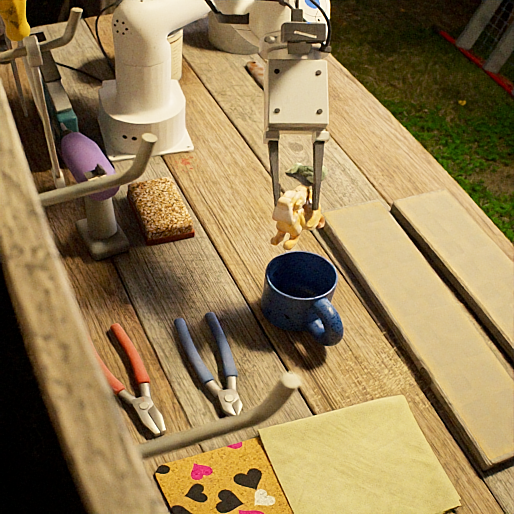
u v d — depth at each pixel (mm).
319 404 854
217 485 766
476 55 2951
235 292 964
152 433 804
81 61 1329
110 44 1377
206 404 844
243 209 1074
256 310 947
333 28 3039
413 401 863
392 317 926
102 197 902
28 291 248
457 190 1139
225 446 806
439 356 885
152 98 1076
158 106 1095
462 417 825
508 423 820
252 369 882
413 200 1080
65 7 2457
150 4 961
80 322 242
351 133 1220
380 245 1011
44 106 532
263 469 784
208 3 887
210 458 789
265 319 937
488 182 2369
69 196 391
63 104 1041
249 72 1330
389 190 1125
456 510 761
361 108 1274
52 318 240
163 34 996
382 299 945
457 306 944
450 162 2427
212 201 1082
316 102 803
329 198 1103
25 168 293
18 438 1628
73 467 204
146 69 1029
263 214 1069
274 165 818
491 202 2284
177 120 1118
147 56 1010
